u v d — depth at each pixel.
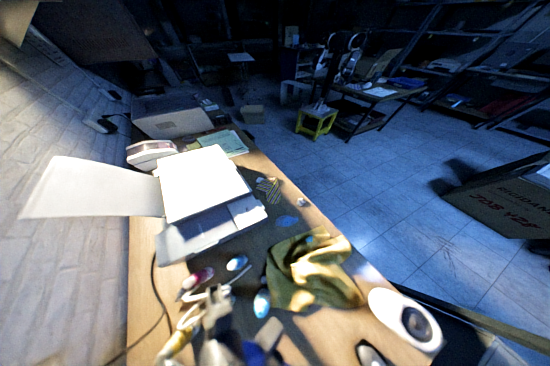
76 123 0.576
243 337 0.326
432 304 0.562
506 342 0.741
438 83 2.510
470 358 0.399
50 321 0.257
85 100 0.713
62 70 0.689
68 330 0.269
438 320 0.529
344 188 1.412
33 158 0.377
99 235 0.412
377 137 1.994
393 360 0.302
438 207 1.263
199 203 0.402
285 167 1.617
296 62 2.546
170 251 0.347
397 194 1.358
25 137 0.389
